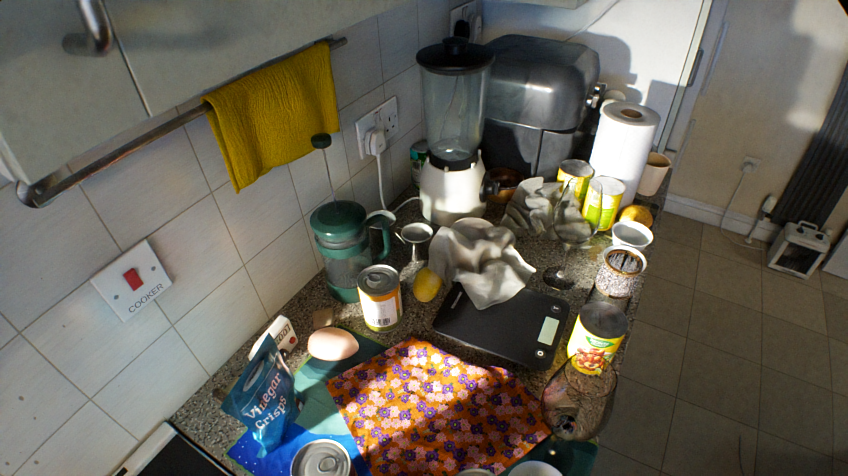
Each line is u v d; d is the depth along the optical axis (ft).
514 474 1.791
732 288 6.512
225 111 1.698
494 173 3.559
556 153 3.240
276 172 2.307
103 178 1.515
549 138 3.189
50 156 0.541
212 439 2.106
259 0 0.749
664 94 3.423
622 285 2.240
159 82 0.647
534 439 2.030
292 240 2.613
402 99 3.147
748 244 7.243
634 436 4.912
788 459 4.494
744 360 5.546
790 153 6.217
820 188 6.049
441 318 2.549
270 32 0.798
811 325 5.875
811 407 4.932
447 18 3.297
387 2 1.068
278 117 1.955
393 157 3.317
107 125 0.599
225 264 2.210
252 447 2.071
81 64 0.534
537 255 2.998
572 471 1.926
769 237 7.181
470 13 3.538
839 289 6.348
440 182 3.007
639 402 5.226
